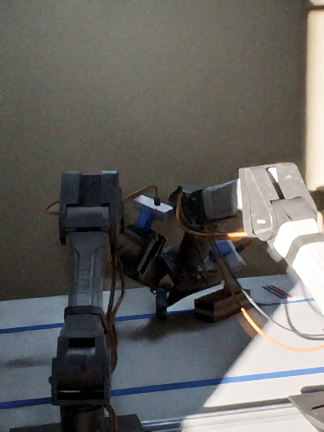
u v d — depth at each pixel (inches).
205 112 91.02
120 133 89.90
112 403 69.78
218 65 90.17
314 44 91.50
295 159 93.93
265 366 75.20
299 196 70.19
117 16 87.24
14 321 86.23
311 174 94.64
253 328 82.88
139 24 87.80
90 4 86.52
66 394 60.85
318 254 66.74
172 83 89.72
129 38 87.93
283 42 90.86
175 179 92.03
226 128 91.80
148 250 80.91
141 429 63.34
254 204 69.92
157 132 90.57
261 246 95.44
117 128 89.73
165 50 88.85
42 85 87.42
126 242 79.52
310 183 94.84
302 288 92.17
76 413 59.31
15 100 87.27
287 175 70.51
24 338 82.28
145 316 86.41
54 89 87.72
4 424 67.13
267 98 91.88
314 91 92.63
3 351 79.68
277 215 68.47
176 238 93.49
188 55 89.38
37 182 89.48
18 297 91.81
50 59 87.00
